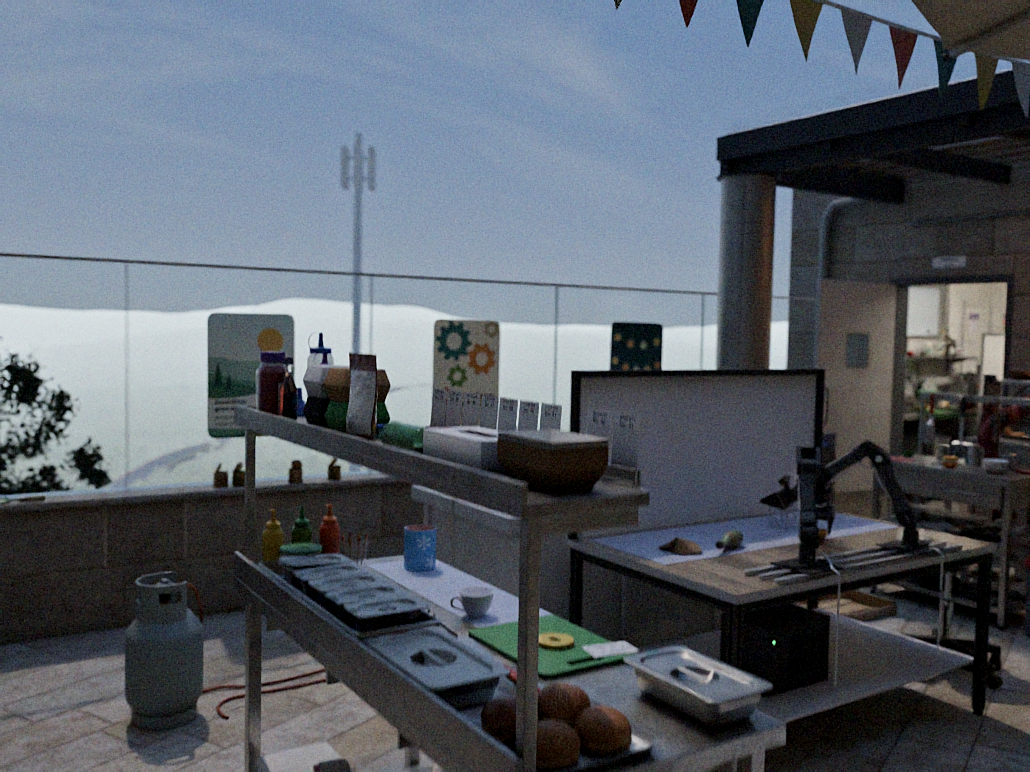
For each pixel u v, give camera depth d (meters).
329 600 2.201
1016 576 6.275
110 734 3.644
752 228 6.702
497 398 1.941
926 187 7.884
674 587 3.387
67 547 4.766
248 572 2.528
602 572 4.178
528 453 1.489
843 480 7.852
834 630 4.395
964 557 3.848
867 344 7.929
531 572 1.409
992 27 1.622
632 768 1.527
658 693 1.791
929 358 9.674
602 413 1.642
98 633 4.825
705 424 4.311
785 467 4.634
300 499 5.428
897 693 4.238
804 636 3.658
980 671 3.995
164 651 3.650
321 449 2.056
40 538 4.695
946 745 3.705
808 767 3.489
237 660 4.479
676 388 4.198
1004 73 5.092
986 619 3.996
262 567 2.498
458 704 1.727
